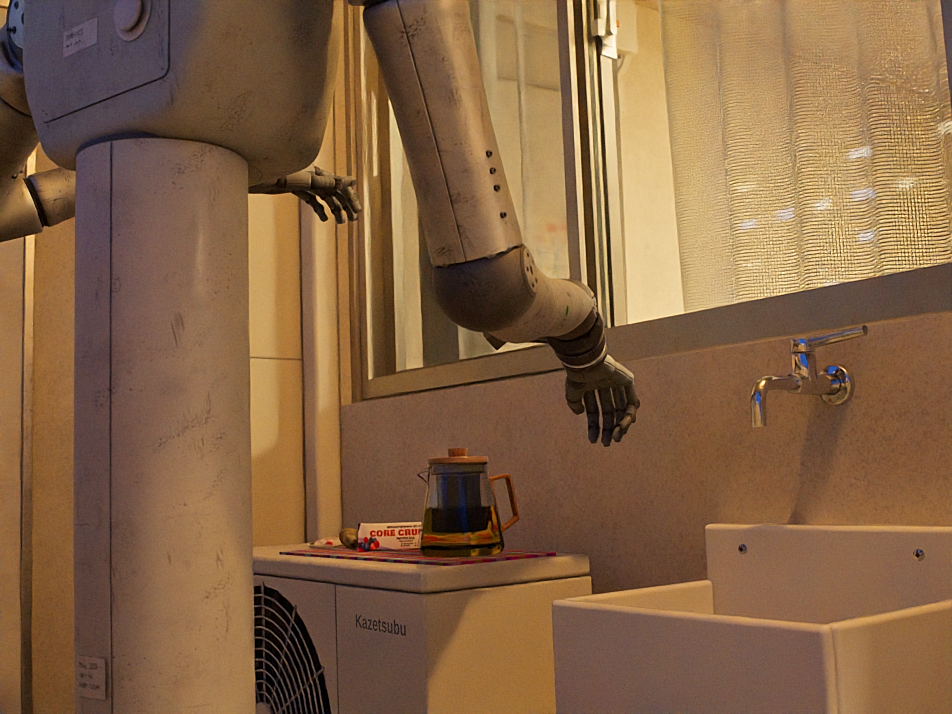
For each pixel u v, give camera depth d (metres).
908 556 1.156
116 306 0.879
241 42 0.883
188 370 0.881
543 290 1.021
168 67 0.868
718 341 1.519
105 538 0.861
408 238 2.139
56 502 2.430
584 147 1.761
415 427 2.021
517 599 1.409
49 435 2.438
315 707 1.674
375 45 0.911
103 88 0.917
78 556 0.881
